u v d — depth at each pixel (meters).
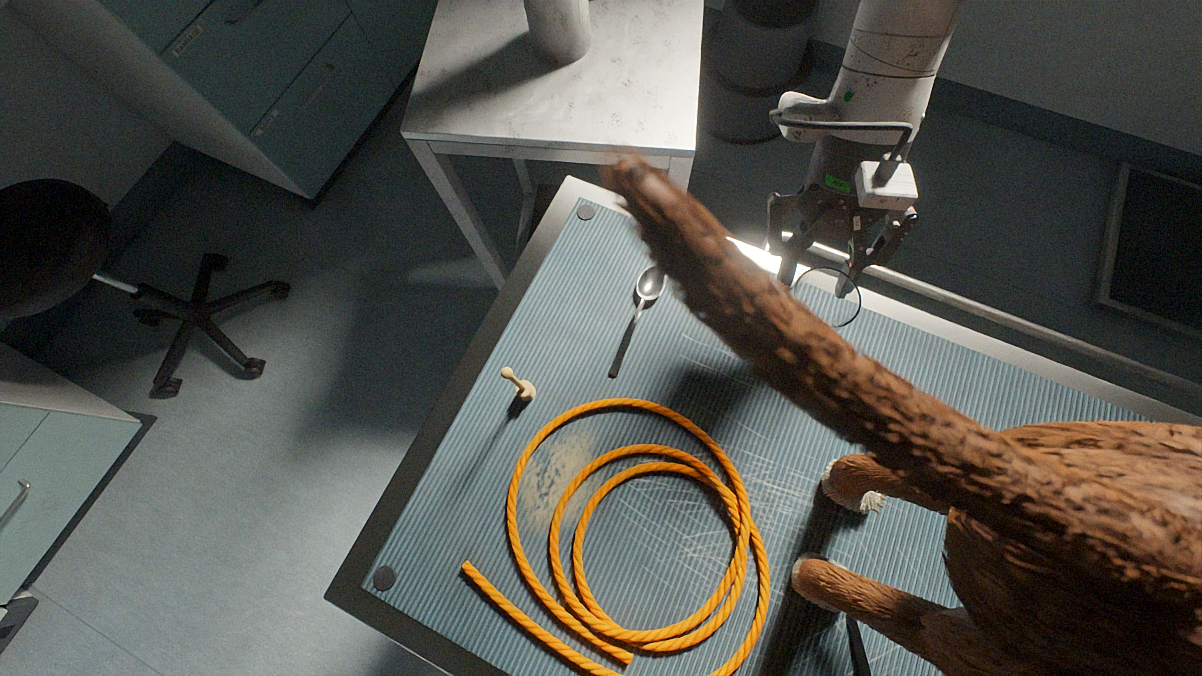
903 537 0.516
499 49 0.746
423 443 0.568
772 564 0.511
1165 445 0.193
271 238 1.649
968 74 1.596
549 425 0.556
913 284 0.634
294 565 1.314
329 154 1.556
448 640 0.502
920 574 0.504
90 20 1.038
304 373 1.489
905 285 0.638
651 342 0.595
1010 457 0.154
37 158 1.368
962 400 0.560
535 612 0.504
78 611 1.294
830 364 0.136
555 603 0.499
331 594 0.519
